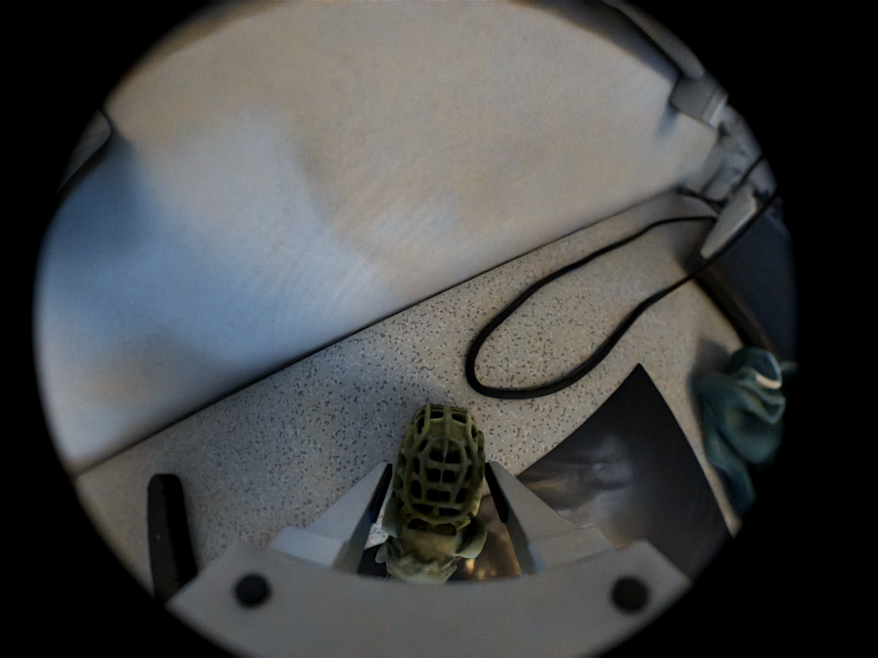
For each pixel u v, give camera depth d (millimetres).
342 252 119
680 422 115
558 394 146
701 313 162
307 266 115
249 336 132
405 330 181
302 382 164
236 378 158
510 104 81
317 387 161
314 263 116
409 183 103
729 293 139
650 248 218
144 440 131
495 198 137
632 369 146
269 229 86
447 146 93
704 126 152
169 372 109
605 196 199
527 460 126
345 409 152
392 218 117
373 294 162
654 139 140
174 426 142
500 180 125
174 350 100
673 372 138
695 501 76
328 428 146
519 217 166
